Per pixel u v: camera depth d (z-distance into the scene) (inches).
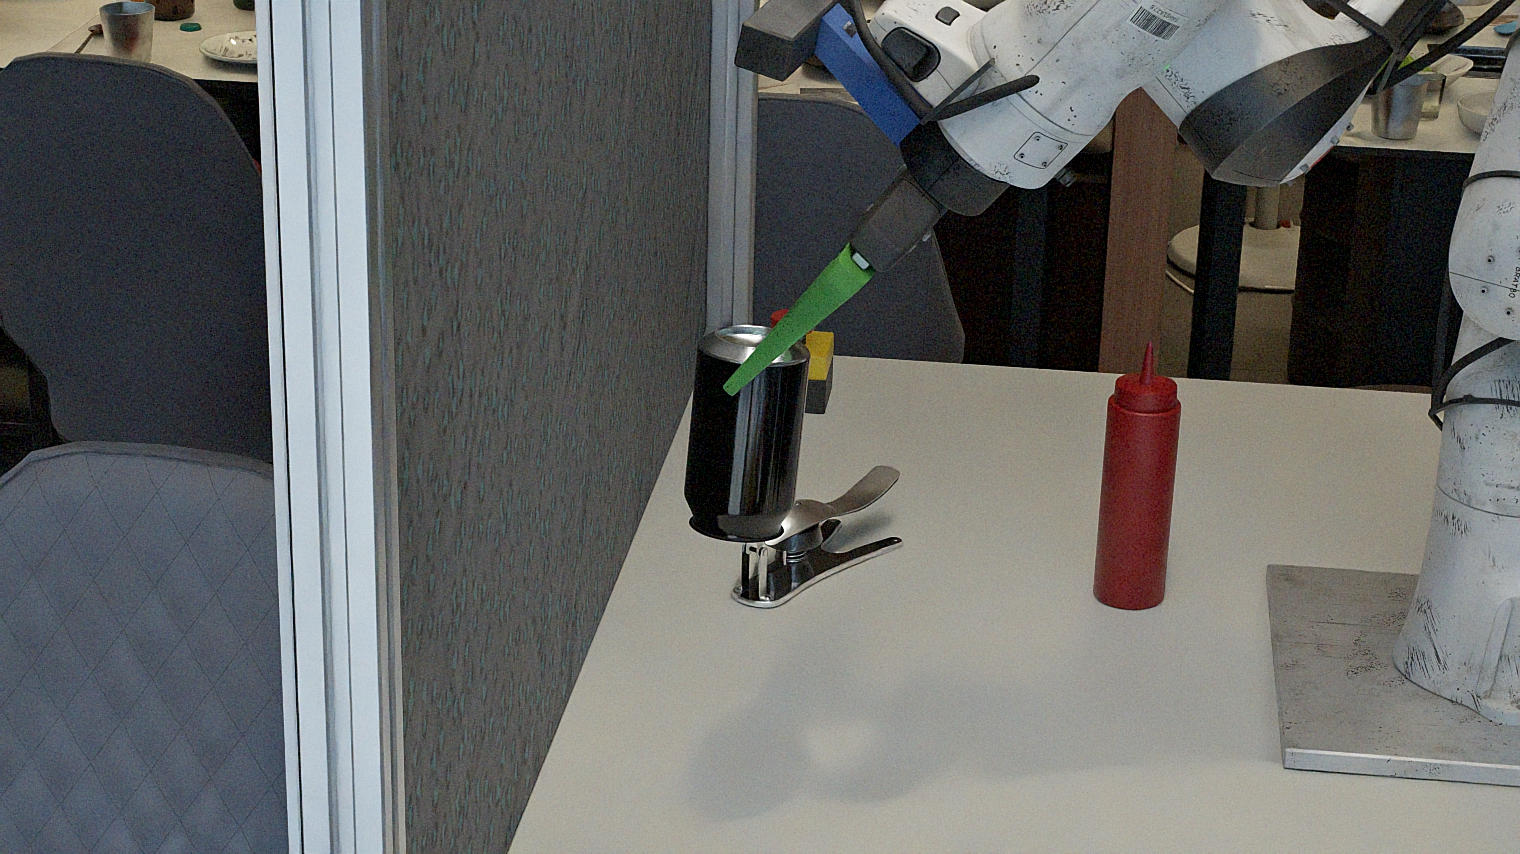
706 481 67.85
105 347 137.42
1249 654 86.17
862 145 127.65
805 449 100.06
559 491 78.72
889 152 128.00
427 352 61.50
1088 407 104.31
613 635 86.37
